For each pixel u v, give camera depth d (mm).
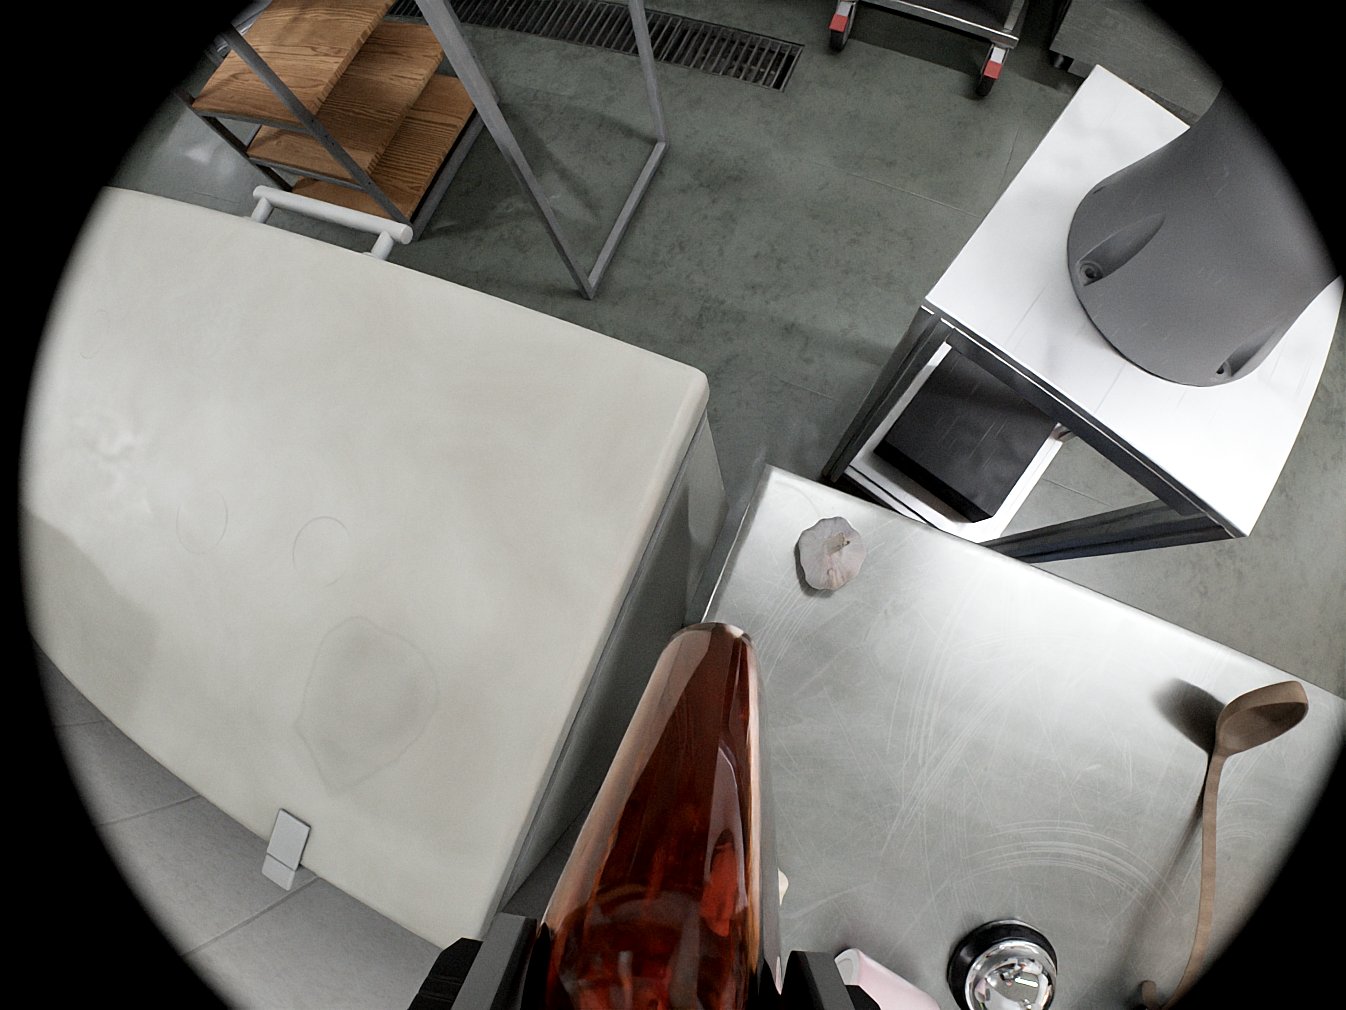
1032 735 485
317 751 534
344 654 544
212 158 1698
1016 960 425
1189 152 394
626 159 1546
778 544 524
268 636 554
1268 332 443
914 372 685
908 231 1453
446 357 575
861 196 1476
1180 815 463
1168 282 449
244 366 596
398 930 615
